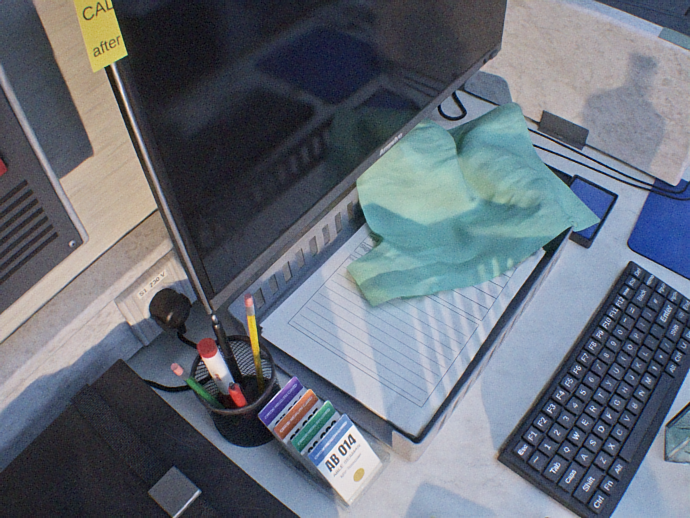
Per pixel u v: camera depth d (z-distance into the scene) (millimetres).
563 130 860
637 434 545
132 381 518
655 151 773
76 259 542
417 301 660
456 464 556
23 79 405
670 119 724
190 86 338
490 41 680
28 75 407
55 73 428
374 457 546
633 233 737
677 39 658
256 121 405
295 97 428
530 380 612
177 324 582
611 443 540
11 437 499
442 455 563
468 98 940
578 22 725
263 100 400
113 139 514
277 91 408
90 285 541
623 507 512
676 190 788
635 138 783
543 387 606
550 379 611
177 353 648
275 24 371
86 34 261
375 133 557
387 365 609
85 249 547
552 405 566
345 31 437
